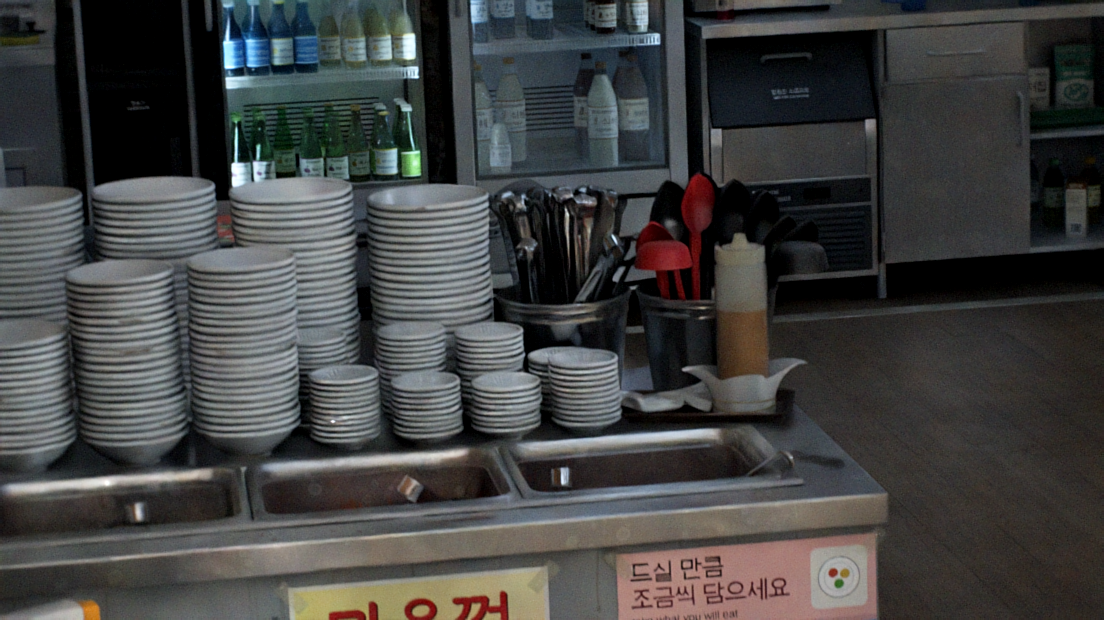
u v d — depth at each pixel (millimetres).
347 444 3631
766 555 3367
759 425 3696
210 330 3561
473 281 3804
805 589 3383
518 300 3911
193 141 7881
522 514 3326
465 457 3596
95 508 3532
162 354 3574
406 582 3304
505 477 3450
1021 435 6699
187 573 3241
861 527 3379
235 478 3502
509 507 3349
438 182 7932
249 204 3754
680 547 3349
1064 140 8875
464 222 3778
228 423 3588
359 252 4751
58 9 8344
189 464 3618
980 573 5648
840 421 6904
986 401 7039
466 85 7888
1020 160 8253
